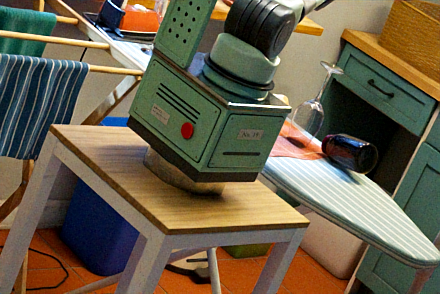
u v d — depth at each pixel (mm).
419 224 4448
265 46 2430
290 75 4638
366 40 4653
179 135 2484
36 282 3804
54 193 4133
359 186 3066
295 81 4678
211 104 2425
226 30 2467
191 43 2464
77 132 2594
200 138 2444
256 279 4486
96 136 2618
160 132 2522
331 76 4774
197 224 2407
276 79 4595
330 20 4620
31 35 2944
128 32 3448
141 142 2695
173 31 2504
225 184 2591
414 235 2899
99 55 3932
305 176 2968
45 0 3309
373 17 4788
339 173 3096
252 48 2445
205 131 2435
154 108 2535
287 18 2435
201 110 2444
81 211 4054
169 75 2507
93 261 4009
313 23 4292
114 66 4002
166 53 2513
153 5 3686
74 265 4009
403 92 4517
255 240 2565
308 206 2858
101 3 3820
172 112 2499
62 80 2868
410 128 4480
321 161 3126
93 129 2648
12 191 3998
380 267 4564
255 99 2482
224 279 4375
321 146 3171
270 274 2700
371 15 4773
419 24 4532
